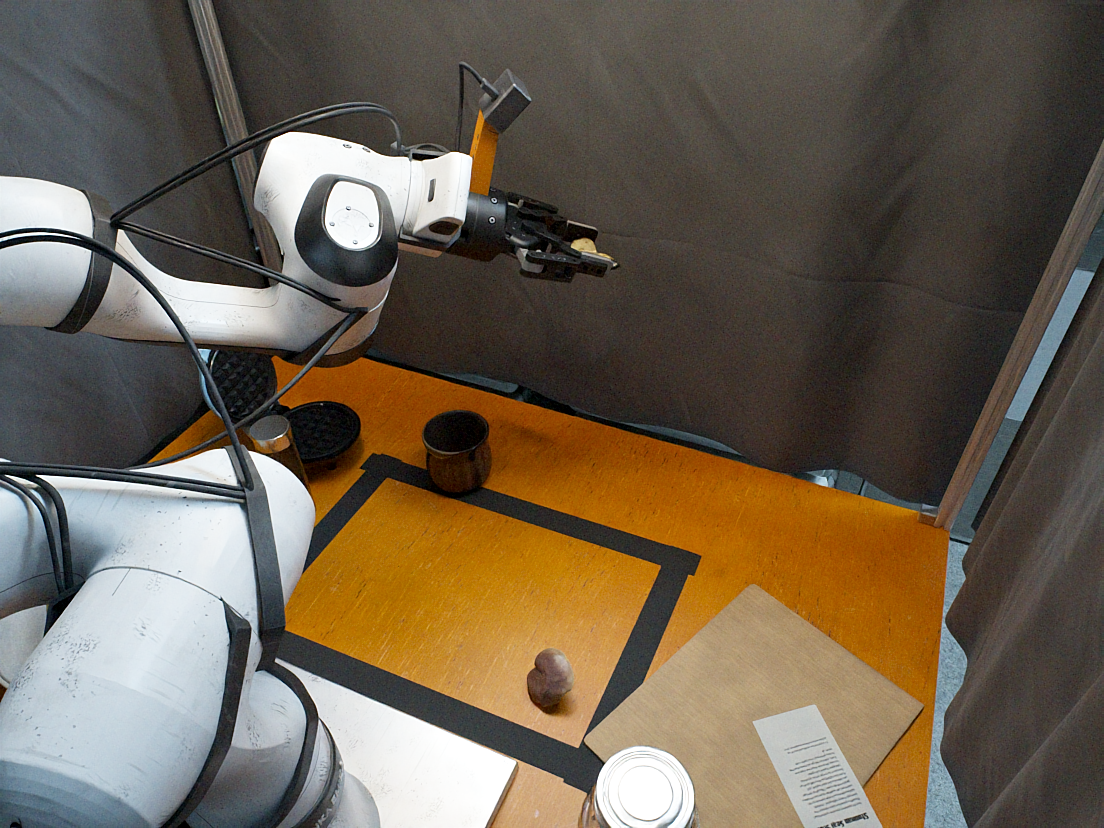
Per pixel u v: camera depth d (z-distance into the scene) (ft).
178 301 2.295
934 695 2.681
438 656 2.802
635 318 3.365
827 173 2.630
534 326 3.647
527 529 3.248
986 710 2.252
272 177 2.275
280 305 2.423
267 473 1.695
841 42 2.382
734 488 3.419
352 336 2.453
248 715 1.564
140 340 2.258
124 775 1.247
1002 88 2.323
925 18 2.297
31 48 2.689
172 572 1.447
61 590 1.505
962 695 2.482
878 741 2.546
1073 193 2.433
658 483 3.444
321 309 2.299
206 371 1.564
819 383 3.168
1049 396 2.534
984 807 2.258
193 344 1.559
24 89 2.707
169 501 1.541
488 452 3.345
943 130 2.484
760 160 2.746
